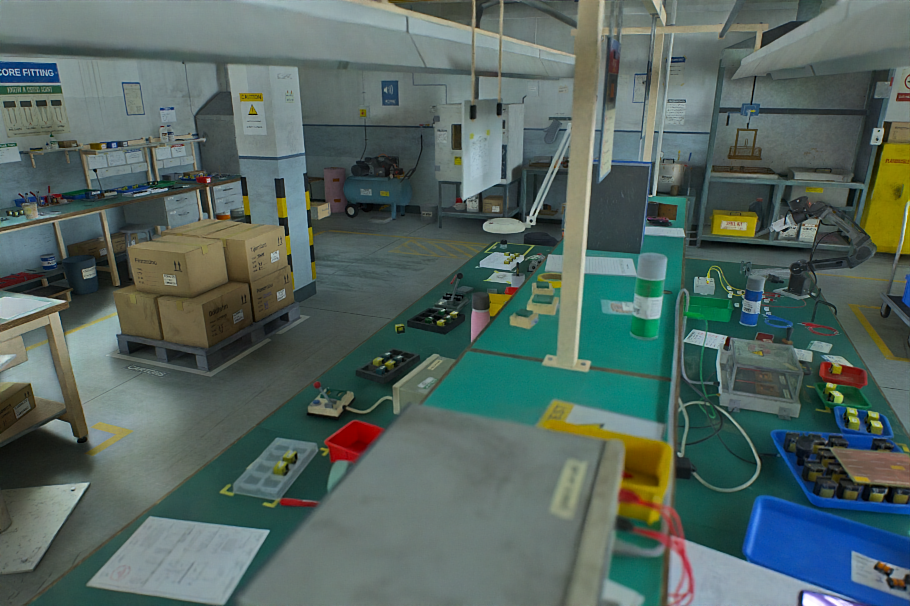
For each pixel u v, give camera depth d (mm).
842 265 2657
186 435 3091
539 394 1207
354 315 4719
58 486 2667
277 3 834
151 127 6400
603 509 629
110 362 3922
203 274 3855
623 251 2234
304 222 4926
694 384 1993
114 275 5380
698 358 2184
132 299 3869
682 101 6835
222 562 1248
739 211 6718
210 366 3805
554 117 7393
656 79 3160
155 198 5642
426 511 632
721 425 1547
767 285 2984
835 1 6004
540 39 7164
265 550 1283
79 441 3017
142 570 1226
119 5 589
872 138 5690
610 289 1831
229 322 3943
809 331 2419
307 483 1502
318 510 634
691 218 6588
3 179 5041
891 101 6141
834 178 6048
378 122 8258
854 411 1745
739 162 6792
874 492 1387
